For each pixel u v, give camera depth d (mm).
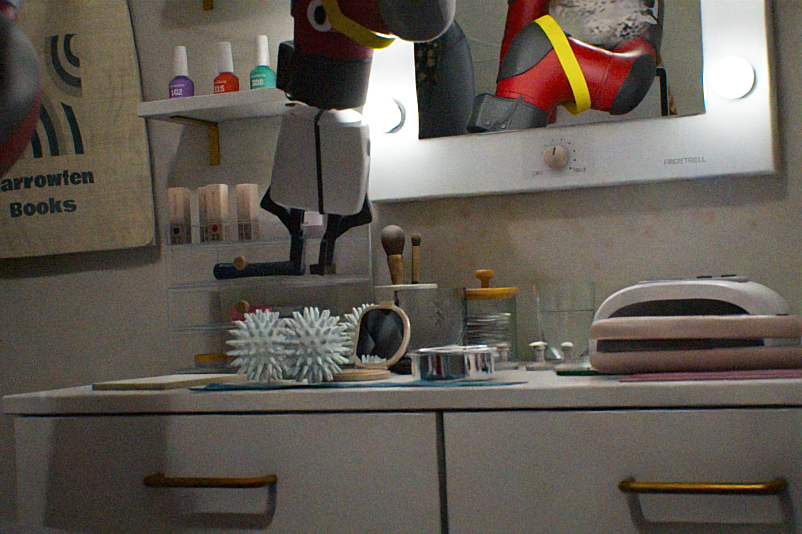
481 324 1674
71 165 1985
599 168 1678
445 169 1757
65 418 1491
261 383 1532
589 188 1730
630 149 1663
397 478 1338
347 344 1648
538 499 1282
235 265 1721
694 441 1226
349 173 1499
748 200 1653
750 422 1207
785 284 1636
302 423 1379
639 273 1704
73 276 2035
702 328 1297
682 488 1193
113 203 1963
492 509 1300
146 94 1987
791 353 1276
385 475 1343
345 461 1360
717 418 1218
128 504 1459
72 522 1487
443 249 1806
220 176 1938
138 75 1965
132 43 1971
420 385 1370
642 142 1658
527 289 1761
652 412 1241
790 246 1634
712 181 1670
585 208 1732
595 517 1261
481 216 1786
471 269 1791
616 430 1254
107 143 1962
